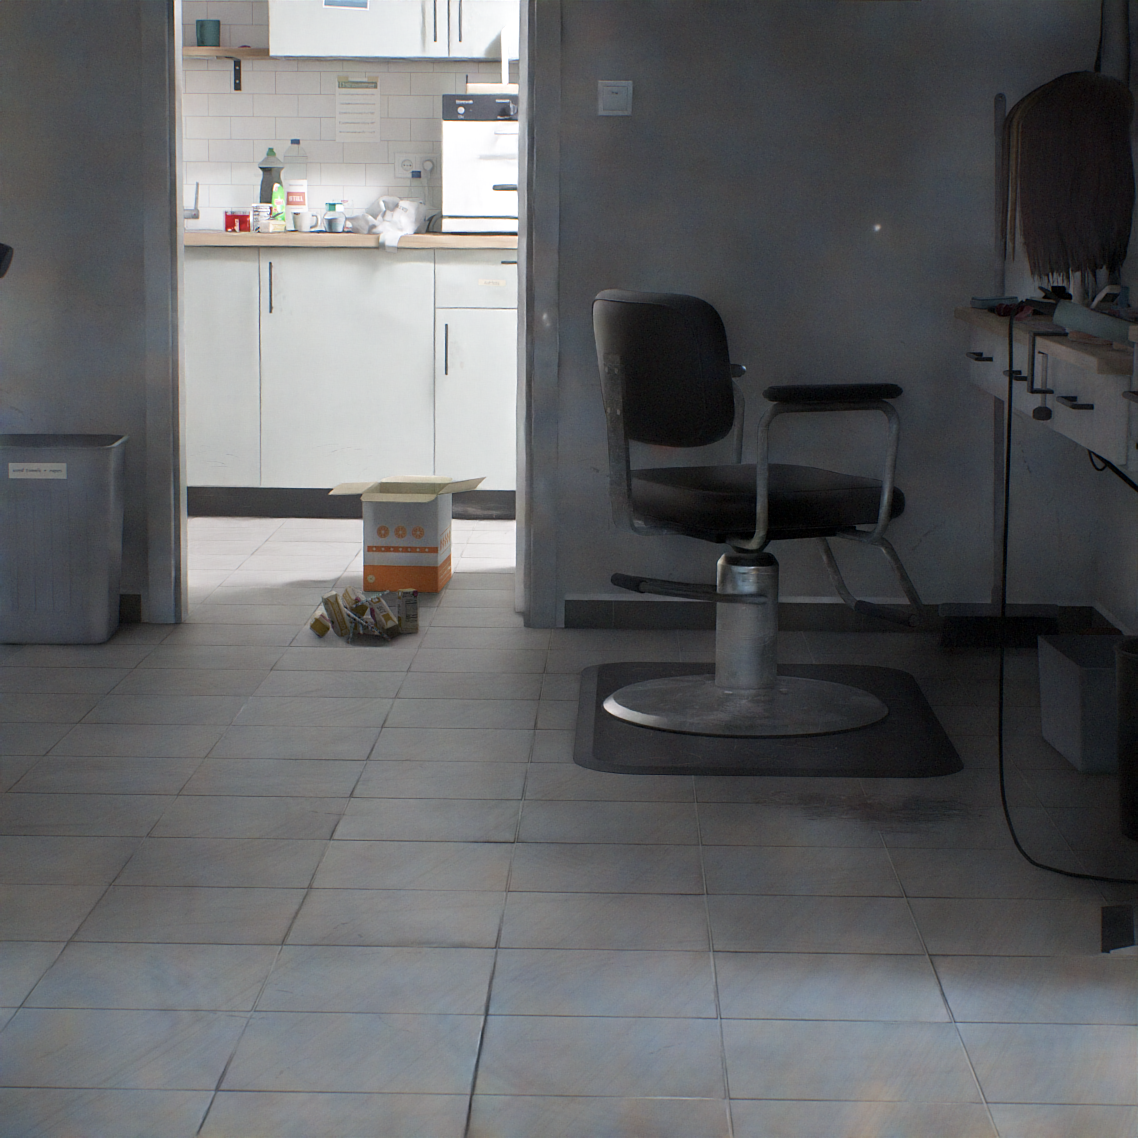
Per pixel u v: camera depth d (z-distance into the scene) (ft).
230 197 28.887
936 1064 10.521
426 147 28.767
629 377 16.775
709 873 13.414
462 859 13.655
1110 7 19.223
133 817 14.483
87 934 12.218
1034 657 19.732
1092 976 11.722
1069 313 13.197
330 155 28.801
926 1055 10.629
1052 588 20.740
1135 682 13.978
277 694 18.011
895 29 20.156
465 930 12.343
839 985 11.548
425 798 15.005
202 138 28.803
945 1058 10.595
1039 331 15.358
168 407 20.635
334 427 27.270
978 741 16.701
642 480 17.218
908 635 20.653
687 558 20.766
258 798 14.965
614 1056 10.574
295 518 27.525
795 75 20.220
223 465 27.350
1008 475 13.464
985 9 20.121
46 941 12.111
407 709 17.543
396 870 13.418
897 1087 10.245
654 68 20.235
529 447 20.664
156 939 12.149
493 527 26.943
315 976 11.604
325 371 27.190
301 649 19.776
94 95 20.351
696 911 12.716
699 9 20.165
